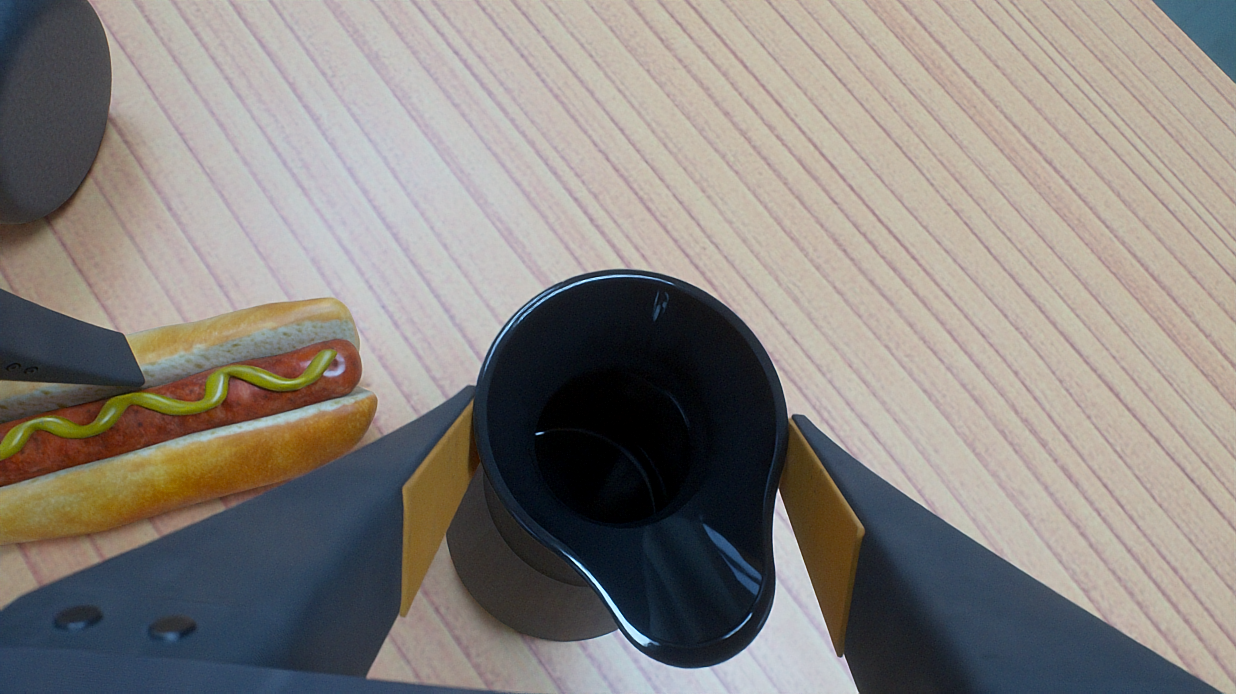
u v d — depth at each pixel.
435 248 0.376
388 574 0.138
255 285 0.357
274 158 0.378
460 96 0.405
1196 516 0.394
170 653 0.088
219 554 0.110
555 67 0.419
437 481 0.165
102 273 0.348
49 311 0.258
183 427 0.294
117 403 0.285
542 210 0.391
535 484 0.208
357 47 0.404
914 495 0.374
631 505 0.347
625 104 0.419
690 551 0.207
